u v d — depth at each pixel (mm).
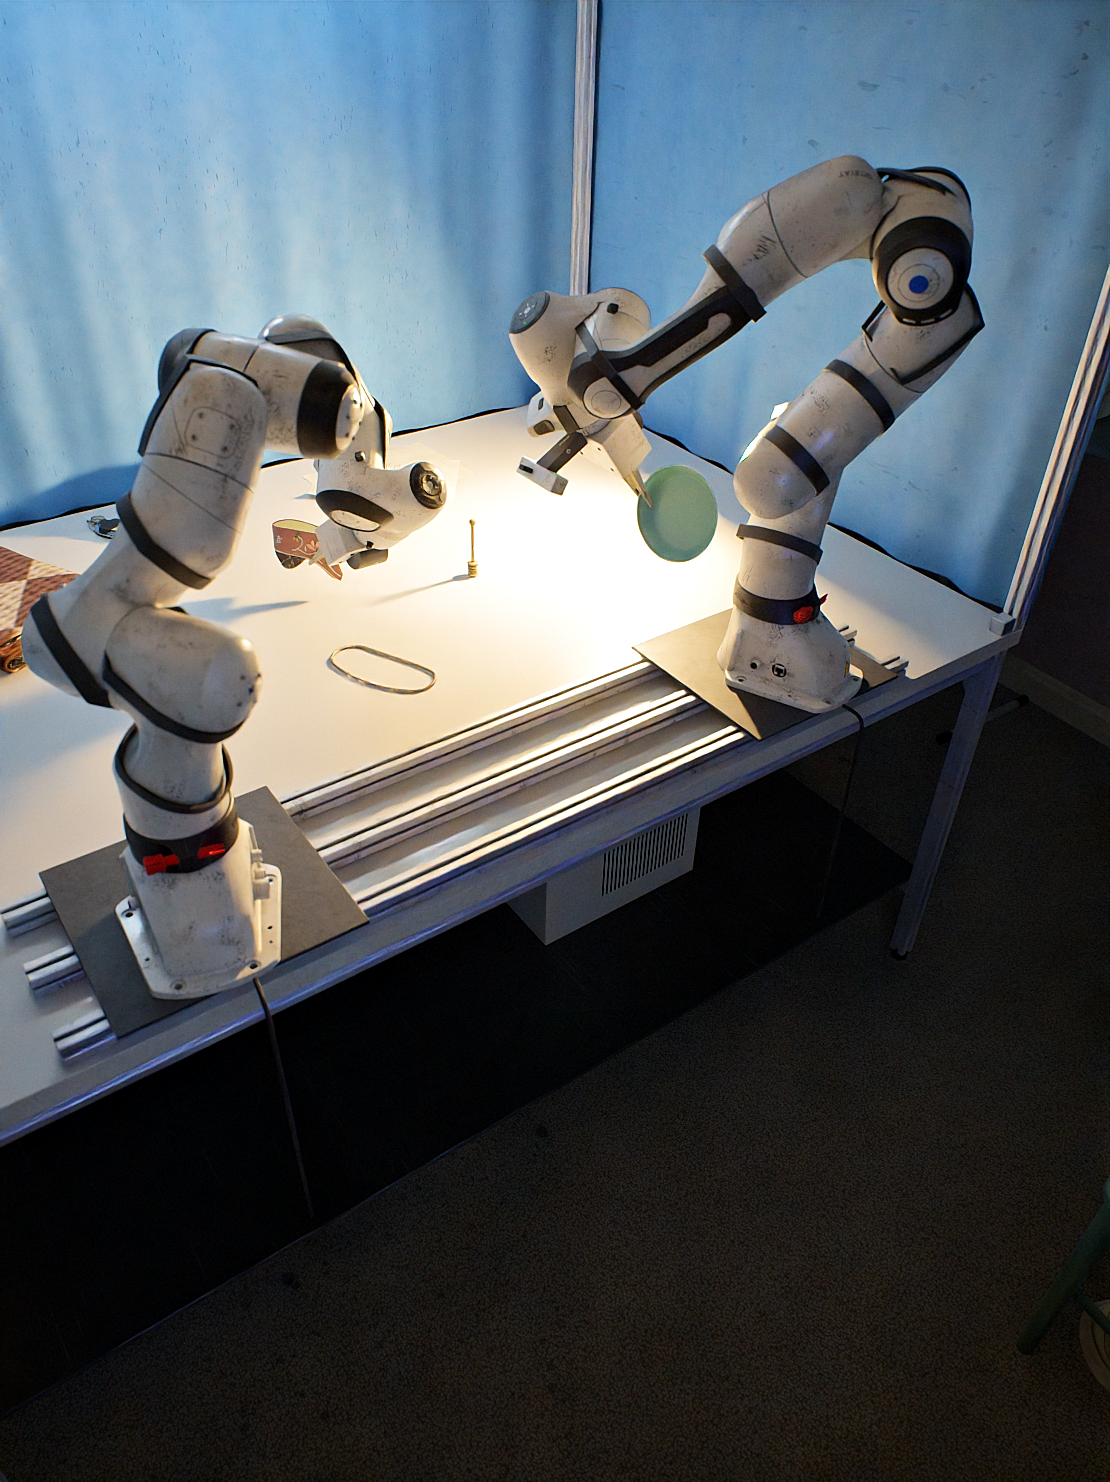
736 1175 1991
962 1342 1769
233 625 1853
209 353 1159
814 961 2392
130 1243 1636
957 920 2496
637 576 2010
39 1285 1585
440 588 1963
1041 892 2571
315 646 1807
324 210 2162
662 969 2070
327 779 1493
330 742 1607
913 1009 2295
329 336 1247
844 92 1848
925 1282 1844
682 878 2261
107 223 1950
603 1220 1919
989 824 2756
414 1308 1795
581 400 1402
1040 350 1712
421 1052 1913
